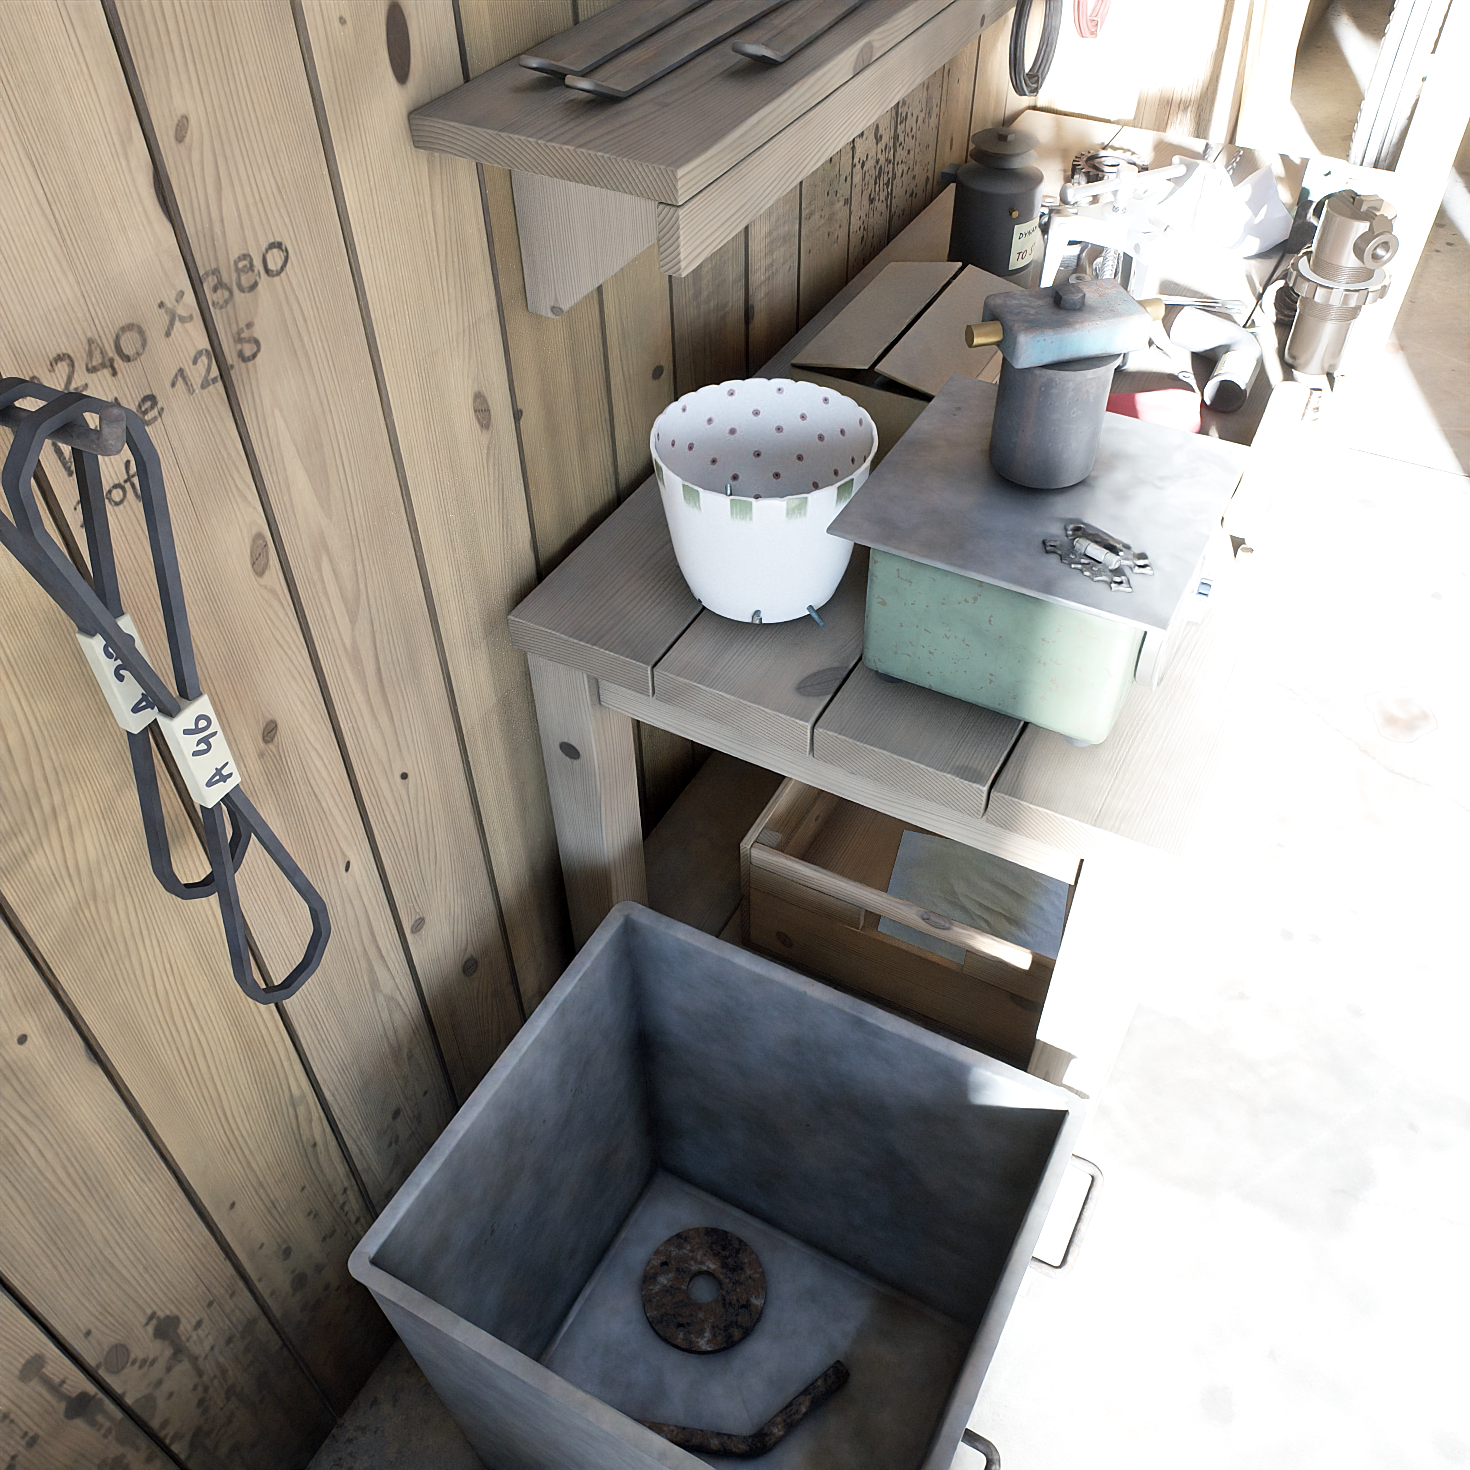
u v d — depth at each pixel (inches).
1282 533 51.51
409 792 48.51
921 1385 59.94
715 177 35.50
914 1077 51.14
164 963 39.72
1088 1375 61.64
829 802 67.09
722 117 36.19
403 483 42.33
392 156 36.93
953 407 45.65
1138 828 40.85
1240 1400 60.77
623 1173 63.13
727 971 53.03
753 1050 55.78
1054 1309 63.81
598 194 40.51
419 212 38.66
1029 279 64.54
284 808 42.38
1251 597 48.75
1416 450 116.11
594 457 52.26
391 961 51.36
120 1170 41.13
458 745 50.88
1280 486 53.76
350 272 37.05
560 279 43.34
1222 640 47.06
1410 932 79.30
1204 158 76.92
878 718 44.48
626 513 53.07
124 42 28.76
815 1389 59.08
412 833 49.62
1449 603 101.16
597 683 50.65
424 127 36.76
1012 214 60.67
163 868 35.68
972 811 43.07
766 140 37.38
